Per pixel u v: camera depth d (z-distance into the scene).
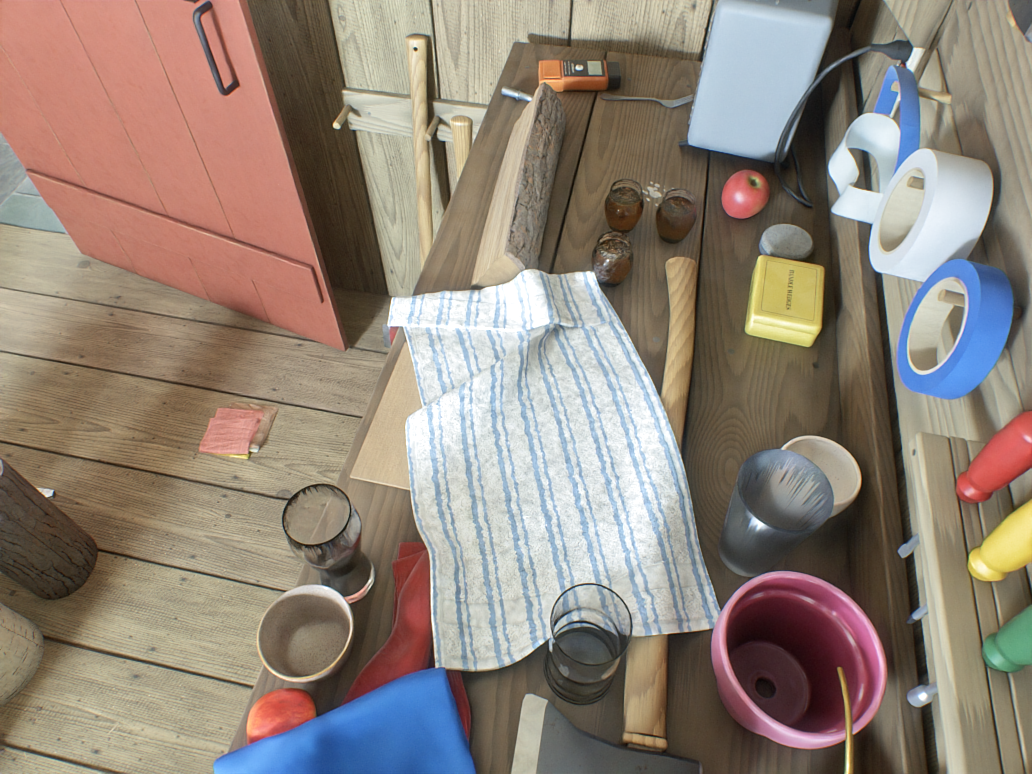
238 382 2.035
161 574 1.707
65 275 2.283
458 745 0.662
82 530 1.702
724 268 1.060
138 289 2.246
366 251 2.087
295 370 2.059
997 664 0.450
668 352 0.943
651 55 1.448
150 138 1.693
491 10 1.444
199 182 1.745
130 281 2.266
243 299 2.098
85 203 2.028
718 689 0.707
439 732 0.663
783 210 1.134
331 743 0.642
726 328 0.993
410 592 0.740
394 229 1.991
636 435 0.877
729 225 1.114
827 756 0.683
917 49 0.937
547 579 0.781
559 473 0.852
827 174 1.176
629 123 1.269
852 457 0.792
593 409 0.905
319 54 1.607
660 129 1.259
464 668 0.706
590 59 1.390
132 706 1.536
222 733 1.504
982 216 0.618
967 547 0.509
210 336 2.134
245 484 1.847
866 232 0.973
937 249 0.635
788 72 1.042
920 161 0.660
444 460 0.862
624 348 0.967
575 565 0.790
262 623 0.690
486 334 0.982
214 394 2.012
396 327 2.054
